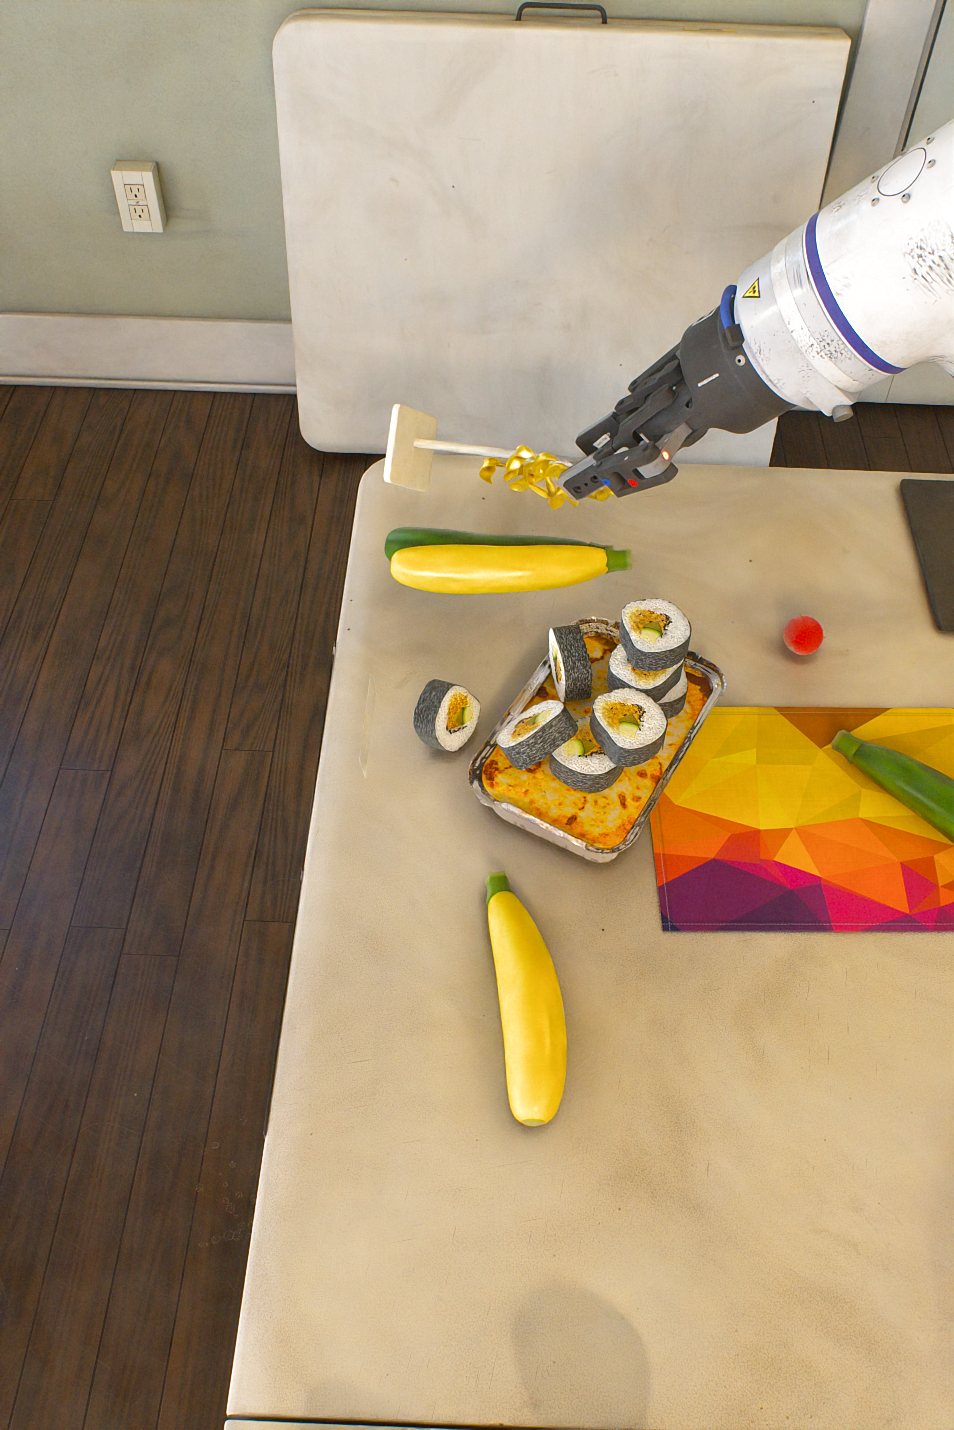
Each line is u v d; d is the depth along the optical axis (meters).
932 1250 0.822
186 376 2.561
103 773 1.962
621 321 2.243
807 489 1.298
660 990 0.937
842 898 0.987
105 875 1.846
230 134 2.180
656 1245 0.821
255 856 1.872
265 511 2.351
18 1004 1.714
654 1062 0.901
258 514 2.345
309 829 1.028
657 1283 0.806
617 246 2.156
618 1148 0.861
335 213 2.133
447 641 1.154
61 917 1.800
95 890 1.829
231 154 2.209
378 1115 0.872
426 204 2.119
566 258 2.172
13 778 1.953
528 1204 0.836
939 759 1.076
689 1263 0.814
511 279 2.199
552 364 2.300
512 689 1.119
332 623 2.174
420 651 1.146
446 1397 0.762
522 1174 0.848
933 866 1.008
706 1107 0.880
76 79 2.114
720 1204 0.838
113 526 2.317
